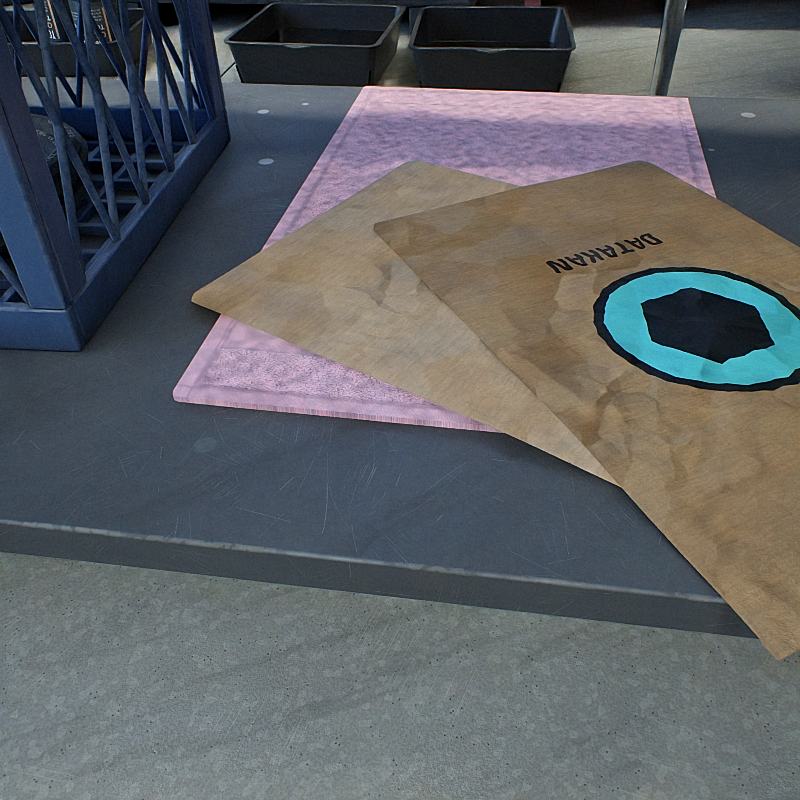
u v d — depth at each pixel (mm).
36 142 404
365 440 397
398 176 628
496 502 362
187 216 595
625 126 706
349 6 1630
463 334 458
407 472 379
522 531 349
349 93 803
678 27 1155
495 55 1381
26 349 464
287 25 1671
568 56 1377
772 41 1670
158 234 561
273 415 413
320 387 424
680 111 732
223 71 1590
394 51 1614
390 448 392
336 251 537
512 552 340
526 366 430
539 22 1596
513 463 382
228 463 386
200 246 558
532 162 649
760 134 696
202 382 430
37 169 406
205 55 638
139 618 581
